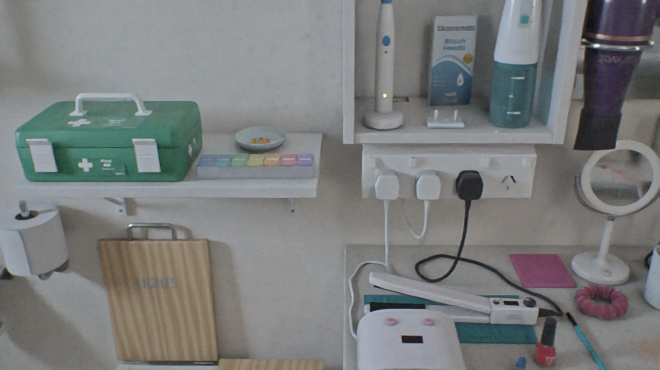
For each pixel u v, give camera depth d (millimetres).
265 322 1302
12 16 1036
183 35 1043
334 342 1321
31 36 1050
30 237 1089
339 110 1094
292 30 1035
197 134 996
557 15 878
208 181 918
